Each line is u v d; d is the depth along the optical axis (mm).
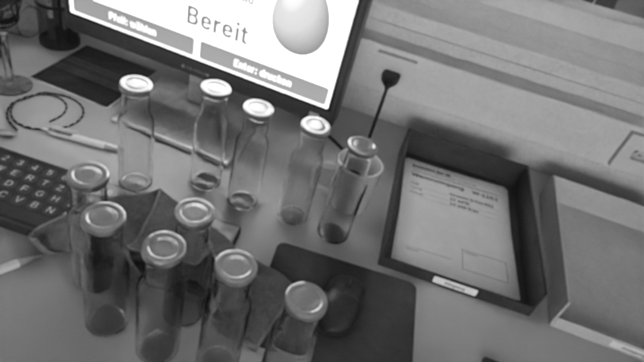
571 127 1044
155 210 811
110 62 1138
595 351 822
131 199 827
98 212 569
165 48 965
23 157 851
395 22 999
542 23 1089
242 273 548
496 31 1002
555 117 1041
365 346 735
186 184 909
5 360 624
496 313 837
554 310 841
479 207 1024
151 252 545
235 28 894
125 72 1122
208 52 939
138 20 950
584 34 1091
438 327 792
